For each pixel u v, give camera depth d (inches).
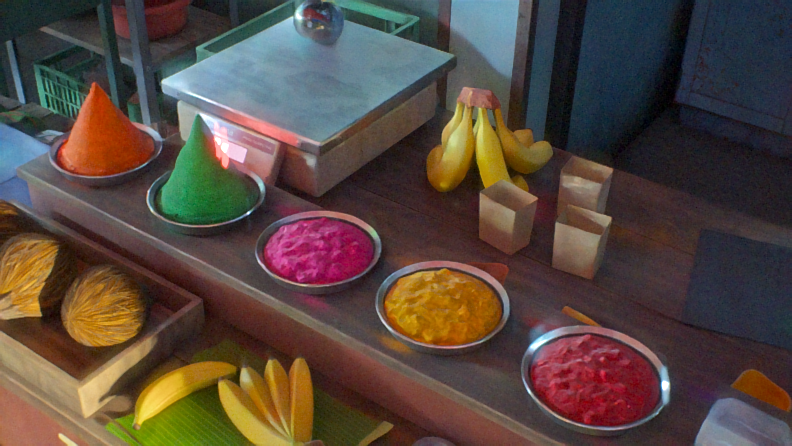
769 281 50.19
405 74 57.75
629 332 47.01
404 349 40.82
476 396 38.72
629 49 106.59
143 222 47.86
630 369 38.76
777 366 45.28
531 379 38.66
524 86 86.93
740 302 48.78
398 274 43.64
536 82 89.09
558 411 37.25
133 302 43.49
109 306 42.78
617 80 106.94
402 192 56.48
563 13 87.47
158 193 48.65
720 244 52.71
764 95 112.62
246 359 44.81
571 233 49.16
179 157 47.07
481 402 38.47
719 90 115.57
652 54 113.71
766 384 43.22
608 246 52.61
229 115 54.32
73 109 112.51
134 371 43.40
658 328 47.28
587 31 94.83
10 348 43.05
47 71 106.08
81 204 49.39
